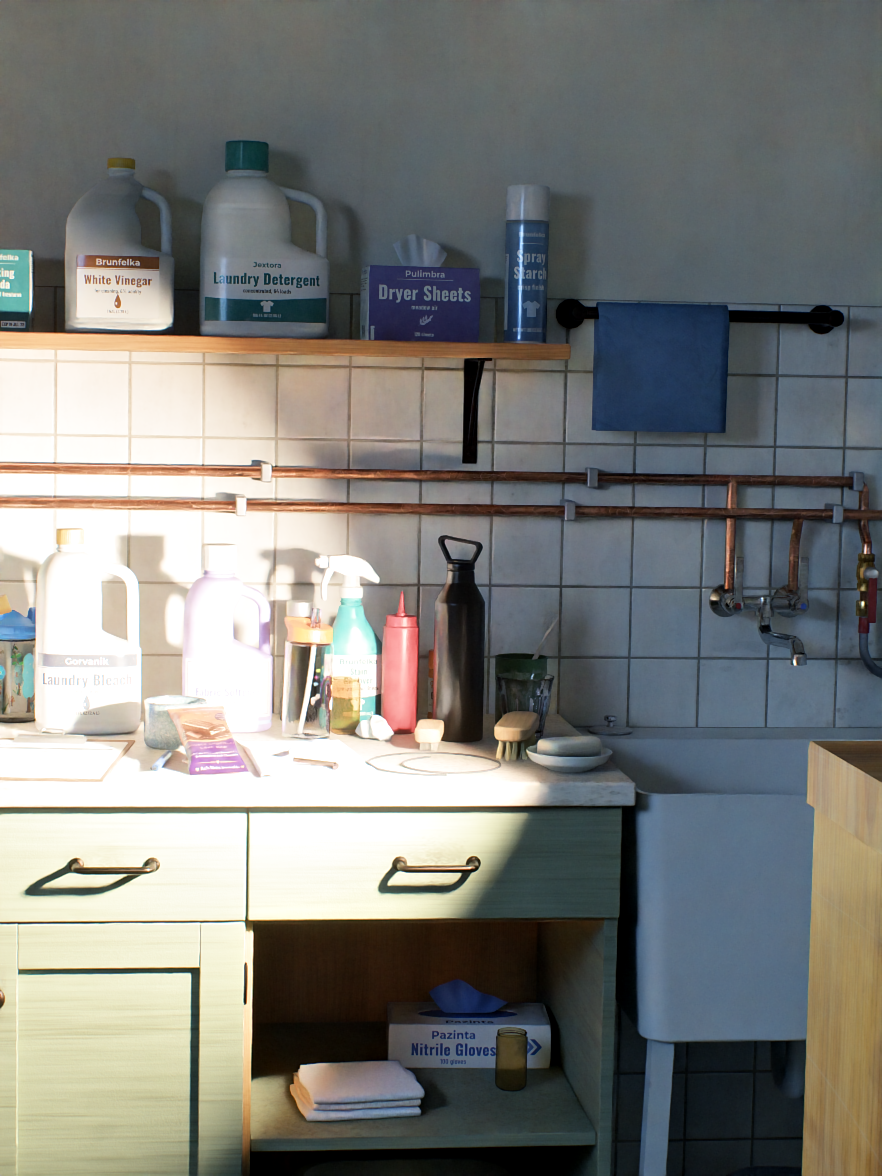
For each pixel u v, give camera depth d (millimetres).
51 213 3376
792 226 3505
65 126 3366
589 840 2959
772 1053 3373
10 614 3320
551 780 2940
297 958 3513
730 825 2982
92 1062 2921
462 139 3435
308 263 3294
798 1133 3643
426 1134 3008
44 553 3421
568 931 3268
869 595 3485
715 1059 3616
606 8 3441
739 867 2992
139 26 3365
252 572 3460
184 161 3391
